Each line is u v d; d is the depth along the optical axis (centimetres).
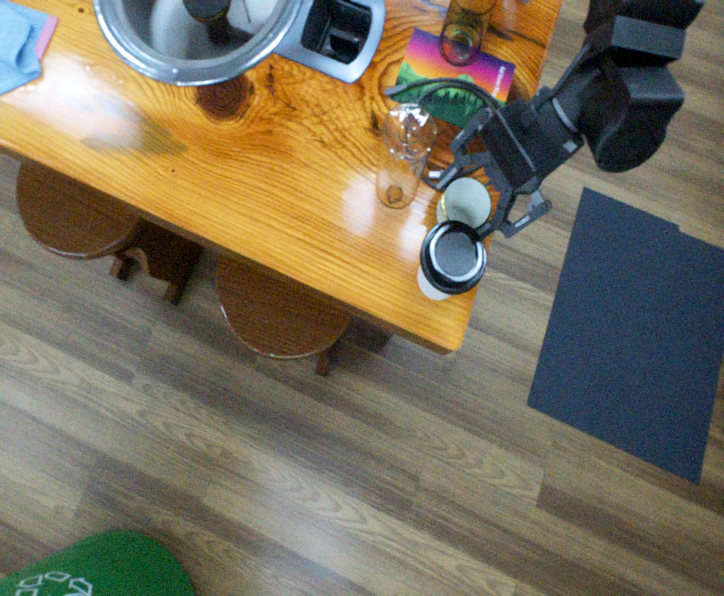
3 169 143.9
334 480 124.5
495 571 119.6
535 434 126.2
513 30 68.8
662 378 128.6
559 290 133.9
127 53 68.0
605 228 137.5
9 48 66.4
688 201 139.0
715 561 119.5
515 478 124.1
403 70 67.6
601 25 37.4
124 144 65.9
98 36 69.5
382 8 69.4
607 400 127.6
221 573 120.4
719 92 146.1
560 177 141.0
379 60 68.0
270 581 119.8
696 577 118.8
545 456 125.1
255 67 68.1
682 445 125.0
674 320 131.8
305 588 119.4
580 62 40.4
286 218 63.3
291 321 88.8
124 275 135.0
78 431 127.9
